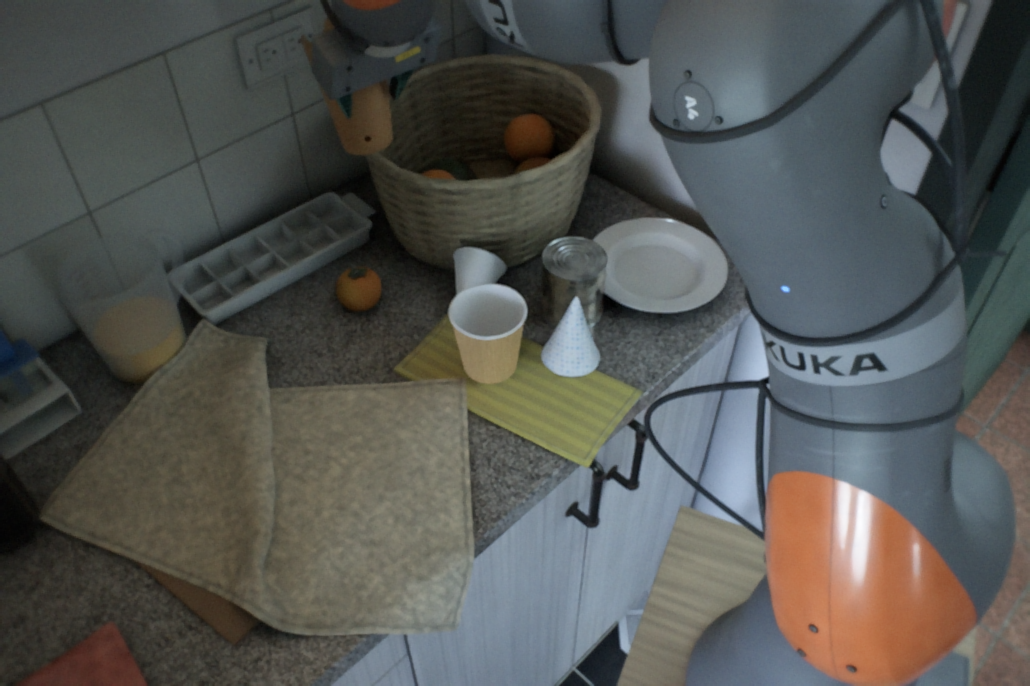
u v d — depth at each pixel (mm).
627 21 570
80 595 851
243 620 828
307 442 971
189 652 811
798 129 442
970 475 647
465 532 894
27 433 988
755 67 430
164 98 1027
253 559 839
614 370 1051
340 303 1137
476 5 614
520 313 1009
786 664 797
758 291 558
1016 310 1705
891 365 545
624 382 1038
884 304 522
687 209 1259
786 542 631
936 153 532
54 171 974
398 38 805
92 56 941
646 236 1205
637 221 1218
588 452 963
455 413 1001
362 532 893
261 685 789
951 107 476
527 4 573
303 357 1071
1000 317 1531
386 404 1013
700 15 445
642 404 1034
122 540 885
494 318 1048
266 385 1016
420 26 806
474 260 1099
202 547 879
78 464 952
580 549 1279
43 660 805
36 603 845
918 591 592
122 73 973
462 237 1106
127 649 803
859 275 507
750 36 428
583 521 1142
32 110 921
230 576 855
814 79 434
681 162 493
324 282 1165
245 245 1192
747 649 844
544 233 1154
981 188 1017
